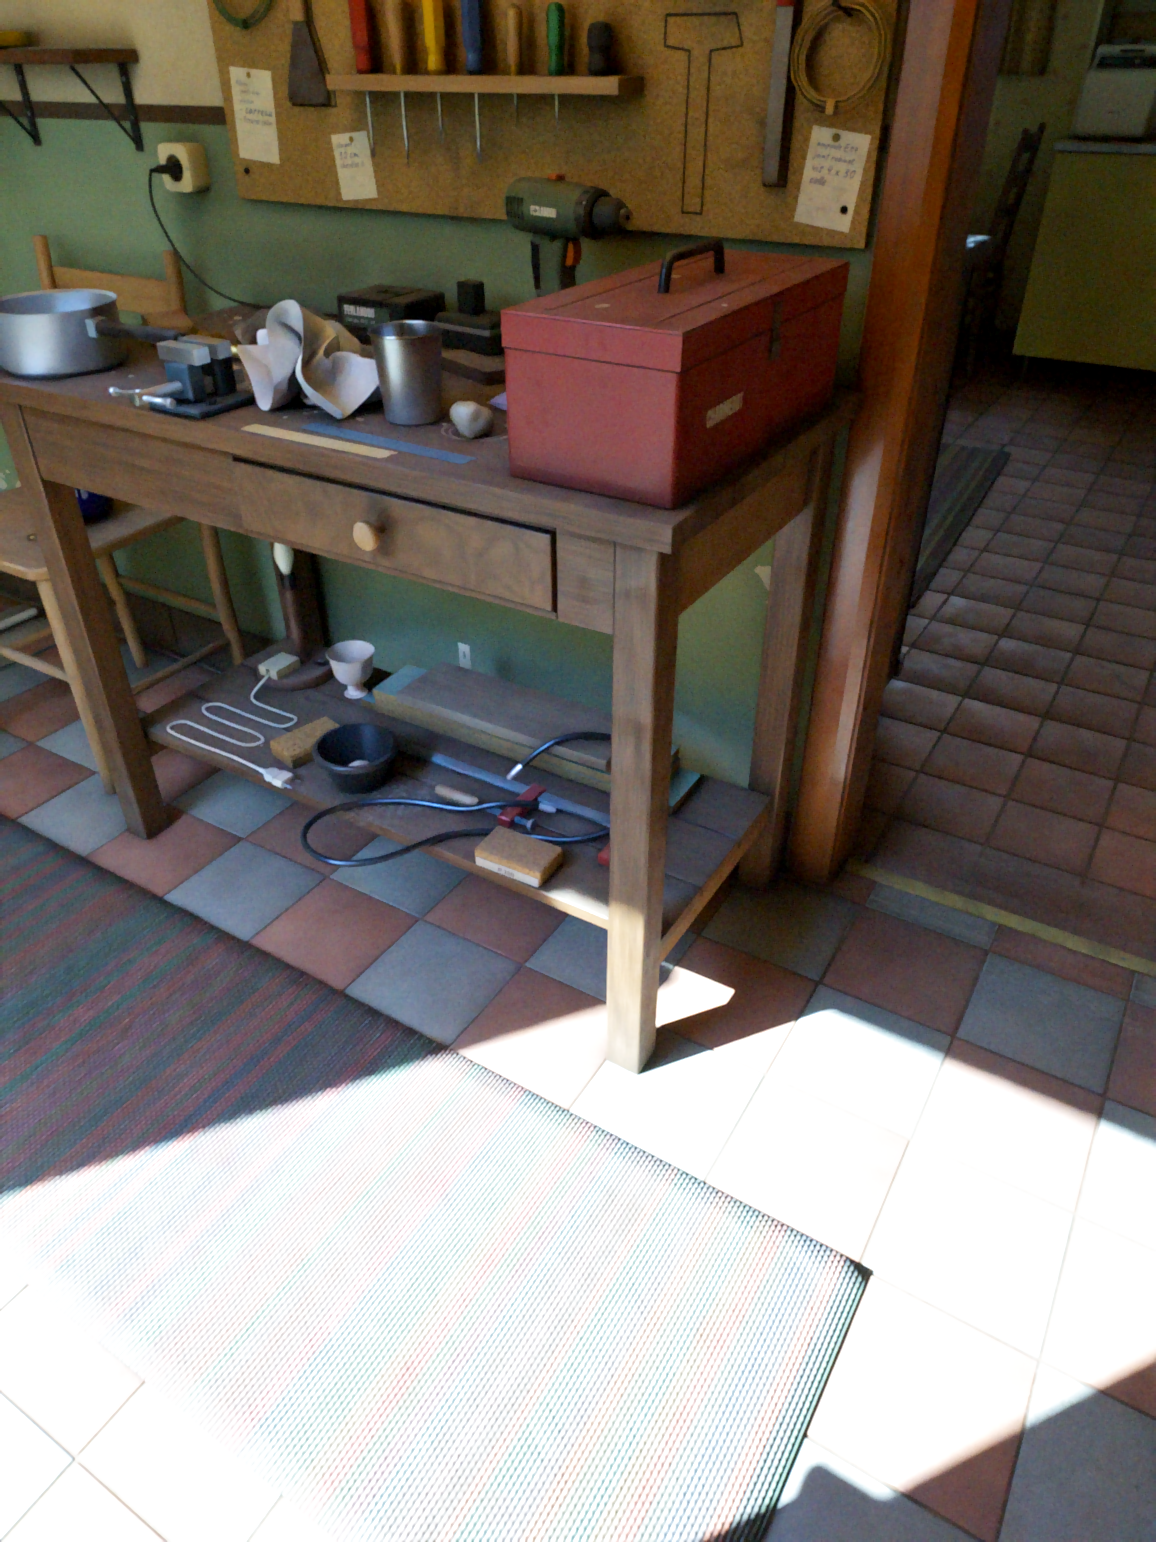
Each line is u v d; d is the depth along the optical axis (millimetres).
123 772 1789
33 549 1781
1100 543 2950
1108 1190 1290
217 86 1636
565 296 1028
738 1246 1225
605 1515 1002
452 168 1477
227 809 1944
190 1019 1516
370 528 1154
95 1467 1045
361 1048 1471
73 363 1388
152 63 1680
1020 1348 1135
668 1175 1303
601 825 1571
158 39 1651
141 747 1795
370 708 1842
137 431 1293
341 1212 1264
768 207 1281
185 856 1832
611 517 988
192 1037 1488
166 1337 1143
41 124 1871
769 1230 1242
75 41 1740
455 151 1462
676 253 1031
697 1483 1024
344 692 1898
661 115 1295
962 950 1632
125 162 1810
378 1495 1017
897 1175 1311
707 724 1738
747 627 1606
